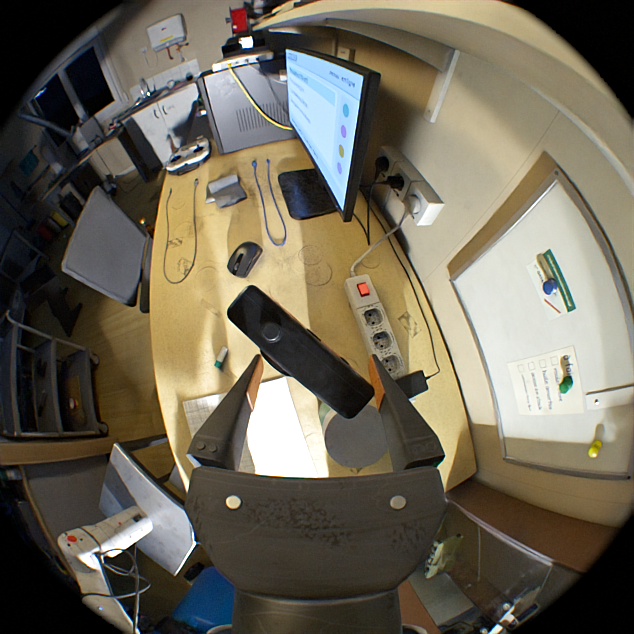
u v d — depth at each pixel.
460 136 0.243
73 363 0.965
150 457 0.974
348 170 0.317
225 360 0.466
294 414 0.436
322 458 0.410
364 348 0.483
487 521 0.221
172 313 0.494
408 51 0.140
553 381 0.196
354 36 0.261
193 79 1.085
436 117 0.264
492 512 0.237
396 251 0.562
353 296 0.476
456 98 0.197
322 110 0.303
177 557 0.286
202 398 0.436
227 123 0.560
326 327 0.495
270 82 0.452
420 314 0.510
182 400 0.433
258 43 0.655
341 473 0.399
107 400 1.055
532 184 0.167
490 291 0.314
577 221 0.117
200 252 0.548
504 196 0.225
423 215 0.391
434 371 0.469
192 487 0.061
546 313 0.204
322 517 0.056
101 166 1.464
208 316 0.495
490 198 0.253
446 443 0.417
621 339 0.077
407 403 0.115
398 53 0.216
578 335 0.150
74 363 0.967
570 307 0.159
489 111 0.161
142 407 1.073
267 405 0.439
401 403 0.115
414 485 0.064
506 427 0.303
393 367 0.447
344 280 0.530
